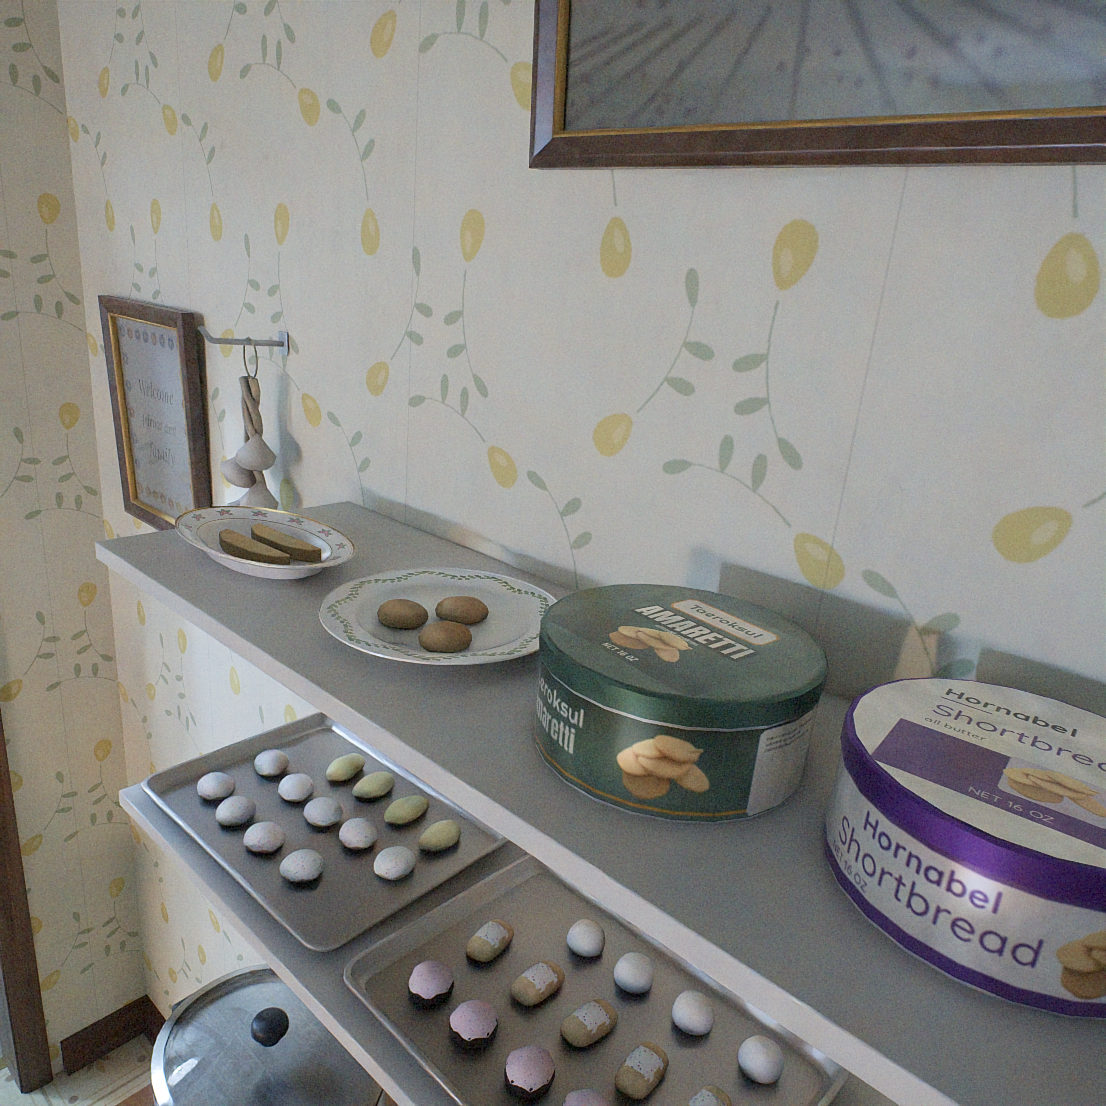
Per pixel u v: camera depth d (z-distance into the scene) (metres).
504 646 0.674
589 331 0.783
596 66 0.713
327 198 1.008
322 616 0.692
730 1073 0.683
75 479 1.619
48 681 1.686
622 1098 0.654
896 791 0.410
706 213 0.681
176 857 0.877
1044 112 0.502
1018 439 0.560
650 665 0.511
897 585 0.633
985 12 0.520
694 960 0.420
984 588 0.592
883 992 0.391
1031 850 0.371
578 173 0.758
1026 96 0.516
